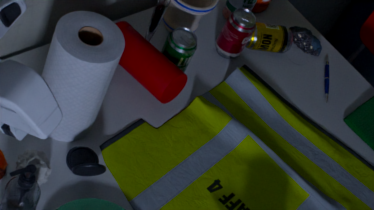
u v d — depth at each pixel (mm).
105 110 1500
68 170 1381
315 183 1567
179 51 1532
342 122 1717
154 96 1520
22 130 867
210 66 1684
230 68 1702
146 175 1432
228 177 1498
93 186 1378
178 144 1507
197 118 1566
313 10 2568
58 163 1383
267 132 1612
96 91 1322
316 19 2665
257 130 1606
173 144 1502
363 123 1722
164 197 1414
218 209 1440
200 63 1679
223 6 1832
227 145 1549
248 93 1658
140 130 1494
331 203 1533
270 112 1649
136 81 1578
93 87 1306
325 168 1605
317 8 2579
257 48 1738
